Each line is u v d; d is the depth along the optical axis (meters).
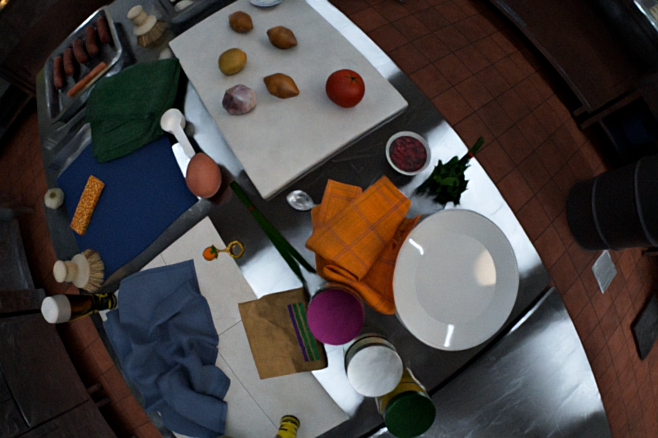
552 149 1.366
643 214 0.785
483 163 1.352
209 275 0.419
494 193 0.435
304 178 0.438
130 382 0.395
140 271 0.416
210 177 0.390
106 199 0.436
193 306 0.411
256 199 0.434
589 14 0.832
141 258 0.423
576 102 1.413
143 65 0.434
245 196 0.429
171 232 0.429
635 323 1.215
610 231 1.017
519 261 0.421
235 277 0.419
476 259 0.380
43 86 0.481
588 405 0.381
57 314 0.269
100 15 0.476
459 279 0.377
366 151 0.443
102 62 0.478
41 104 0.472
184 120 0.438
